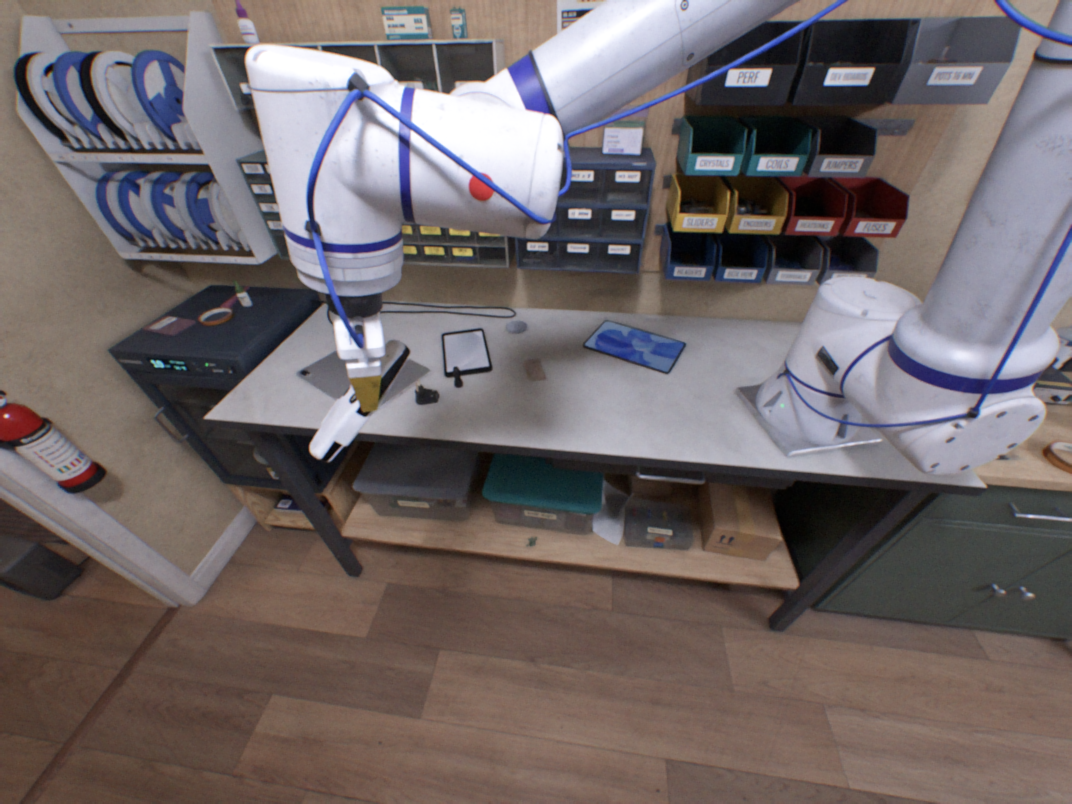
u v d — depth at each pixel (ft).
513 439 2.877
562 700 4.159
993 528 3.284
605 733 3.958
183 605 4.908
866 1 2.508
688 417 3.015
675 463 2.737
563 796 3.636
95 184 3.487
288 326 3.991
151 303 4.201
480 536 4.794
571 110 1.346
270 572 5.208
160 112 2.973
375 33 2.913
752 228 2.918
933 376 1.756
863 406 2.191
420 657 4.470
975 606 4.098
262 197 3.396
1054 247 1.336
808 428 2.693
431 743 3.922
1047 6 2.454
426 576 5.139
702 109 2.961
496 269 4.037
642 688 4.227
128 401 4.056
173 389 4.125
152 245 3.731
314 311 4.353
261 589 5.049
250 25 2.839
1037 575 3.624
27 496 3.391
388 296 4.405
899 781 3.676
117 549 4.030
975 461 1.966
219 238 3.589
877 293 2.360
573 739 3.928
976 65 2.170
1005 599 3.945
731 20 1.247
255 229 3.517
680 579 5.062
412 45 2.924
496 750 3.877
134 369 3.682
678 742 3.900
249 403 3.204
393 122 0.975
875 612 4.441
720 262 3.122
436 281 4.210
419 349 3.722
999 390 1.665
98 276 3.732
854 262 3.261
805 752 3.833
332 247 1.117
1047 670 4.293
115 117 2.966
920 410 1.879
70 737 3.994
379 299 1.384
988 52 2.275
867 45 2.496
